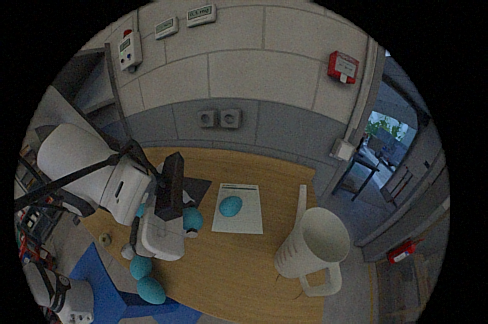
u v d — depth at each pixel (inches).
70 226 46.55
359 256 40.75
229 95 14.38
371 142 34.91
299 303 8.63
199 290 9.79
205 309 8.64
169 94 15.19
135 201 4.32
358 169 100.24
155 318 27.79
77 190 3.24
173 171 6.63
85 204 4.28
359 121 10.02
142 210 13.15
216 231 13.96
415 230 13.67
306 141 16.39
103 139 5.75
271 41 6.57
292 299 8.99
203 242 13.07
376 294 25.44
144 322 26.00
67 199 3.19
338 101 9.72
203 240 13.22
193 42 7.73
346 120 11.08
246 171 21.43
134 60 7.98
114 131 23.15
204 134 20.64
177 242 7.40
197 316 30.63
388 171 126.70
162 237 6.60
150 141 24.23
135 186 4.21
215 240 13.26
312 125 14.14
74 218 49.81
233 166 22.42
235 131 18.92
